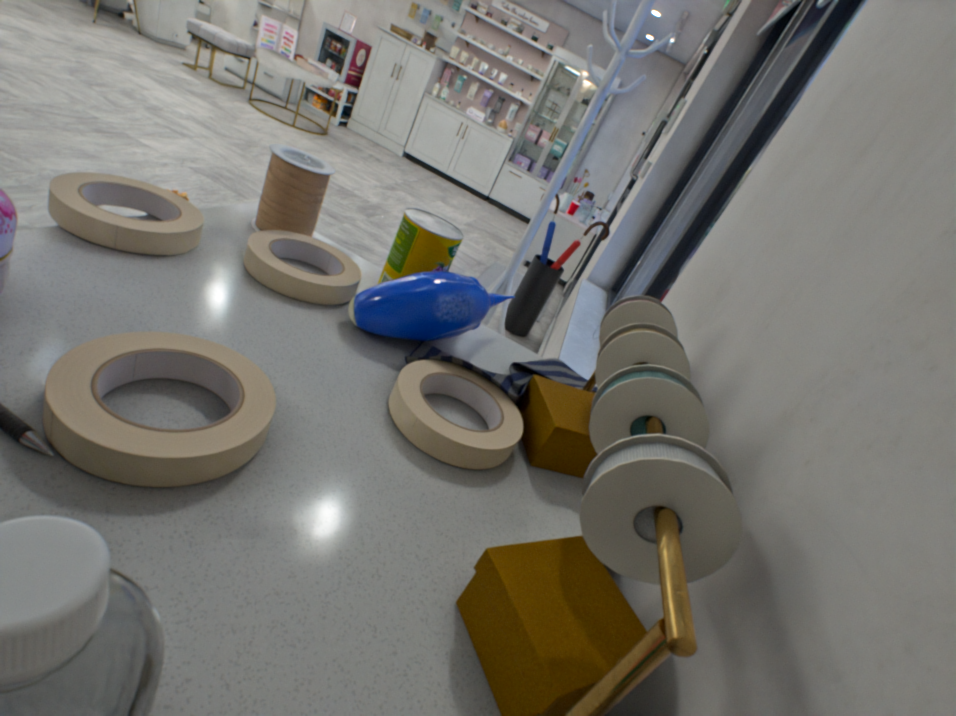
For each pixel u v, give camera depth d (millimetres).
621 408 313
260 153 3923
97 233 440
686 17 4047
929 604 169
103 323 370
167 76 4598
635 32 1908
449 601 305
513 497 411
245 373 355
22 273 376
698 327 541
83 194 472
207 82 5087
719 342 463
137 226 452
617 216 2984
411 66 5956
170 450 277
